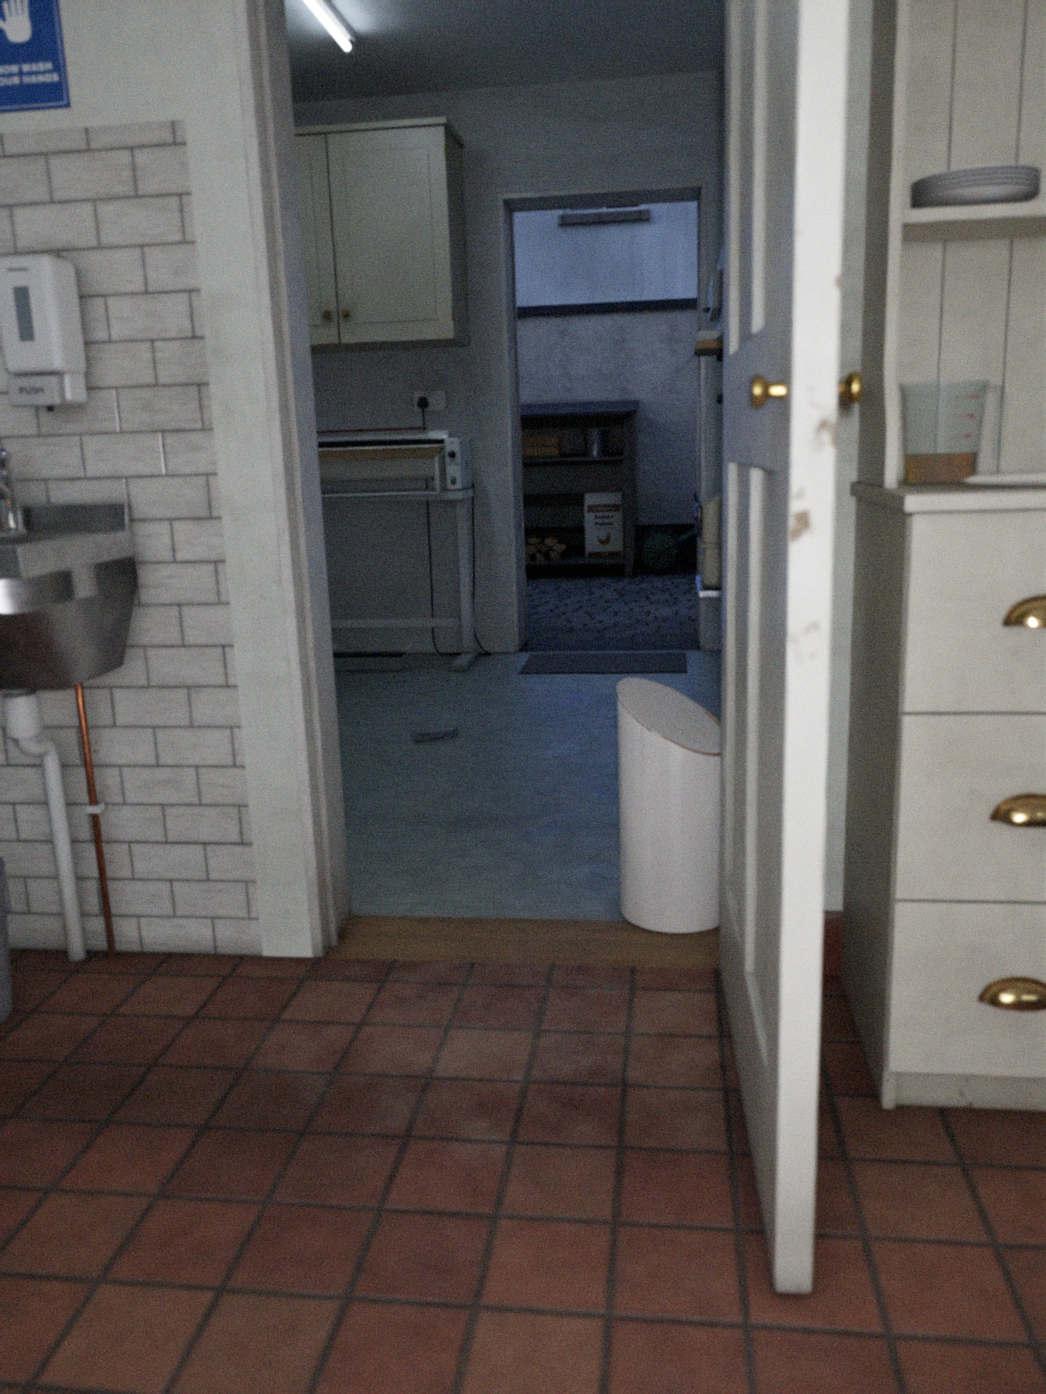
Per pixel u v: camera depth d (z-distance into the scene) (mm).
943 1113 1577
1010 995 1488
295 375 1986
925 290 1701
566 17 3941
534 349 8186
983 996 1512
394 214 4490
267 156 1852
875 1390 1124
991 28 1611
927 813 1467
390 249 4522
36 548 1682
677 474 8258
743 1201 1409
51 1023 1915
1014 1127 1540
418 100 4738
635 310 8034
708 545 3007
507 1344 1197
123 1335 1227
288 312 1916
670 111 4623
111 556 1908
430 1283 1289
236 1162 1521
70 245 1884
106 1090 1706
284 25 1936
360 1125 1595
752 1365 1159
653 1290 1267
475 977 2029
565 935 2190
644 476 8292
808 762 1105
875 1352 1171
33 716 1971
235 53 1781
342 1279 1300
